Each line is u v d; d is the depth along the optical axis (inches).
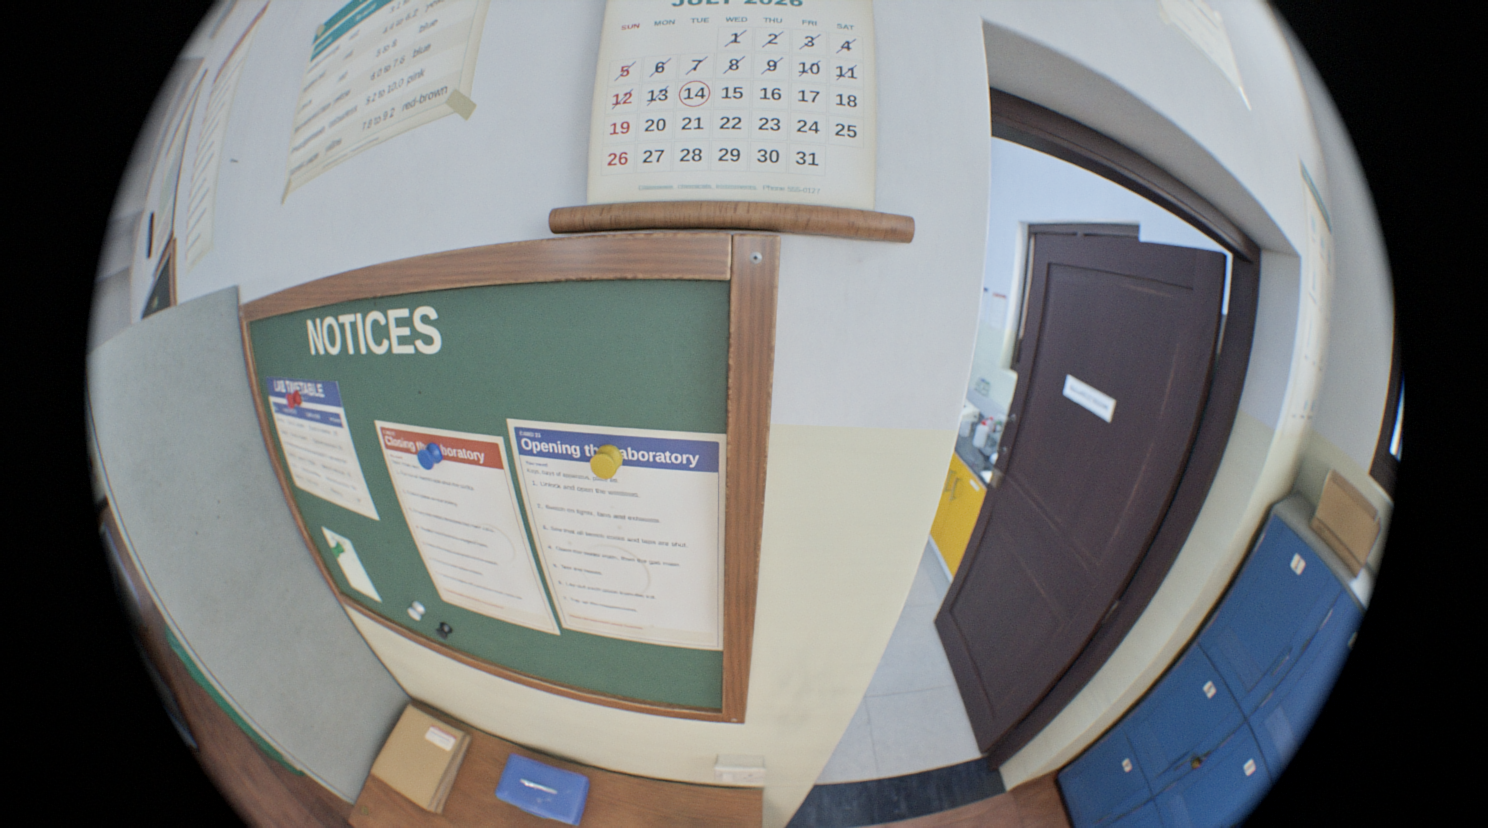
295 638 14.72
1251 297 14.79
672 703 19.70
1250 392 16.46
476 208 11.67
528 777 21.69
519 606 17.36
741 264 11.28
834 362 13.13
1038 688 37.66
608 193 11.07
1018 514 53.91
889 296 12.33
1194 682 17.18
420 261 11.35
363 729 18.01
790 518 15.19
